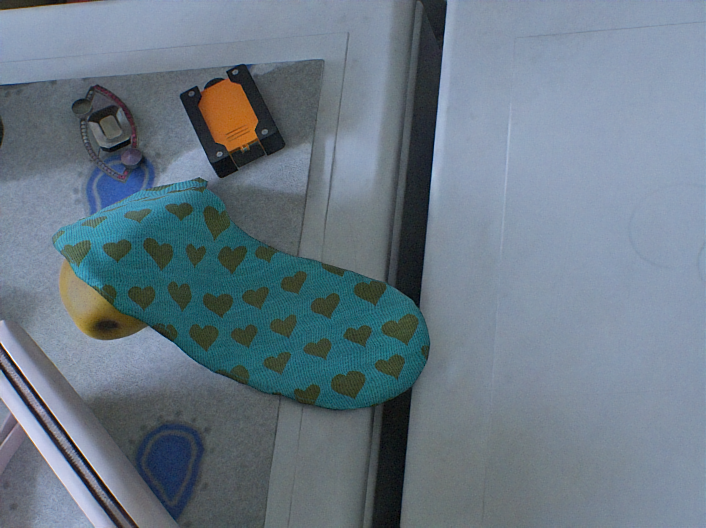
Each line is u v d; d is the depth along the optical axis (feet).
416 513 3.182
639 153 3.432
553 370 3.249
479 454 3.207
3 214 3.715
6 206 3.724
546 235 3.394
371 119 3.614
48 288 3.587
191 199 3.407
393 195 3.551
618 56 3.556
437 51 3.965
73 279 3.353
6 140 3.813
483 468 3.192
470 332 3.336
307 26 3.778
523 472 3.165
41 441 3.005
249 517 3.222
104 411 3.412
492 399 3.252
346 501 3.212
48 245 3.641
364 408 3.307
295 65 3.714
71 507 3.327
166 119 3.729
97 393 3.437
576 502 3.111
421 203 3.759
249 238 3.474
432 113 3.891
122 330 3.368
